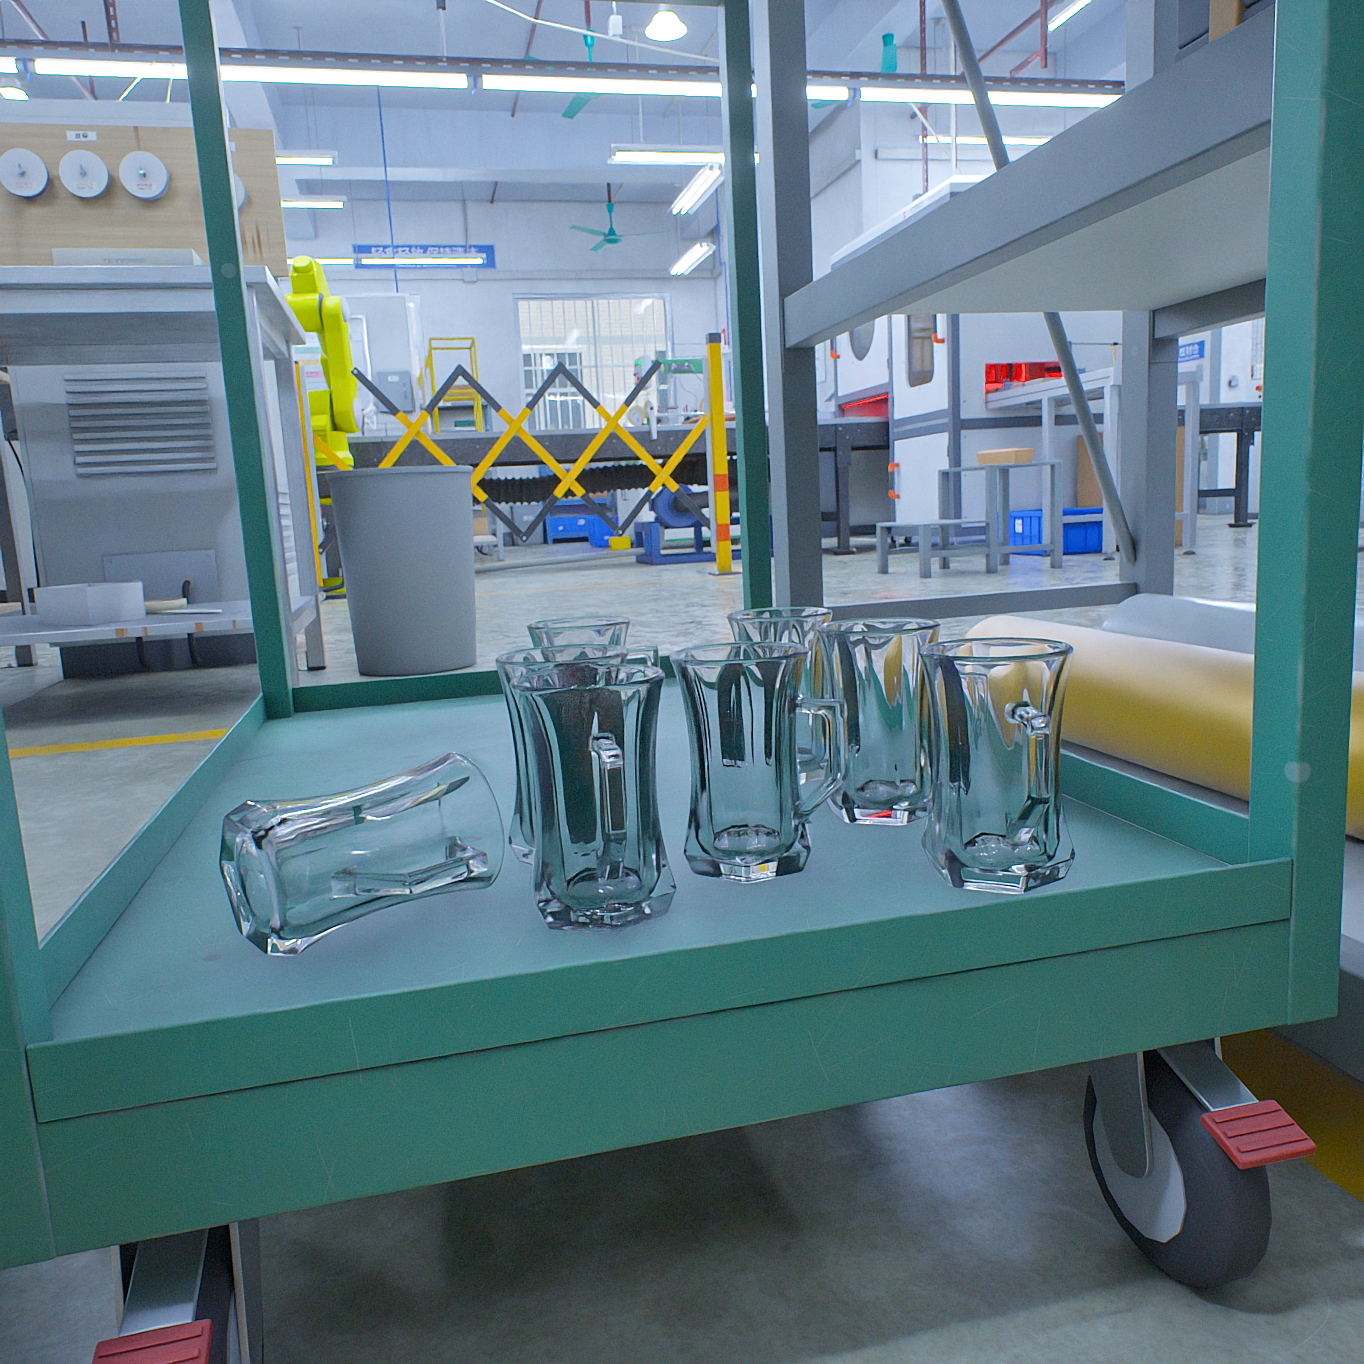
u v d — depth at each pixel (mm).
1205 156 537
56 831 1297
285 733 930
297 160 7538
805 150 1107
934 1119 601
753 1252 503
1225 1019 429
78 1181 335
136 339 2382
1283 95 396
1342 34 378
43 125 2361
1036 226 673
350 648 3037
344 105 8854
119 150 2400
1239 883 420
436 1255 513
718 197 10659
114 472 2672
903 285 856
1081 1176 545
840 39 7528
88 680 2662
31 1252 334
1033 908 400
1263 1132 419
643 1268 496
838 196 8828
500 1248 515
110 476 2678
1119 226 812
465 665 2510
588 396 5084
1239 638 922
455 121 9098
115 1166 337
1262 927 426
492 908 487
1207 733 728
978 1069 405
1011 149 8614
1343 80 381
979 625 1061
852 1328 454
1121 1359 430
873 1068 395
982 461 4614
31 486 2641
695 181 8613
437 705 1027
